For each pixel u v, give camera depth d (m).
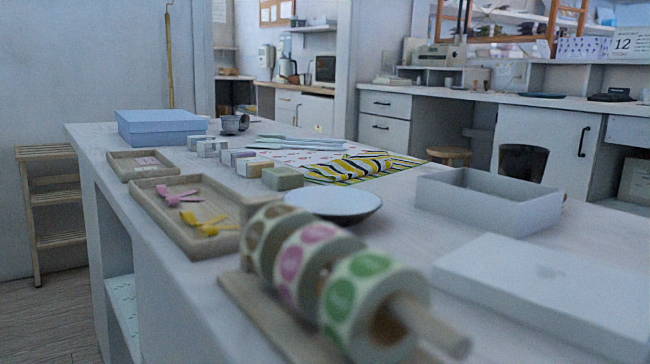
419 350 0.327
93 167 0.883
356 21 2.823
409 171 0.943
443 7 3.490
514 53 4.384
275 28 4.675
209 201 0.675
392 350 0.294
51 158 1.911
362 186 0.811
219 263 0.482
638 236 0.613
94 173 0.880
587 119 1.791
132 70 2.170
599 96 1.904
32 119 1.990
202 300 0.407
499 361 0.338
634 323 0.355
